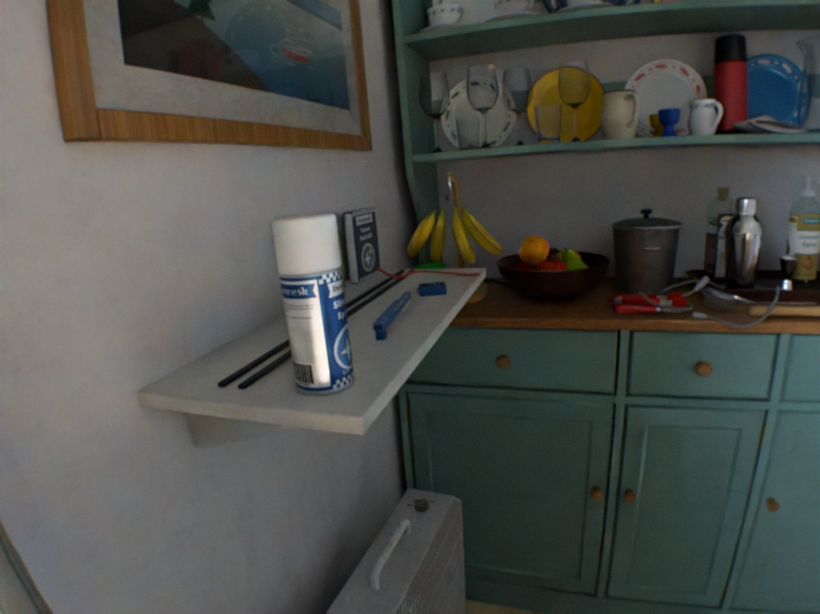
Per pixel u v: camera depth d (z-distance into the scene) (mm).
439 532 945
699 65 1102
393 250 1232
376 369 498
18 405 367
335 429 411
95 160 435
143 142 486
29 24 354
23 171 366
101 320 449
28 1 350
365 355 541
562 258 1126
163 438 525
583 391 1051
